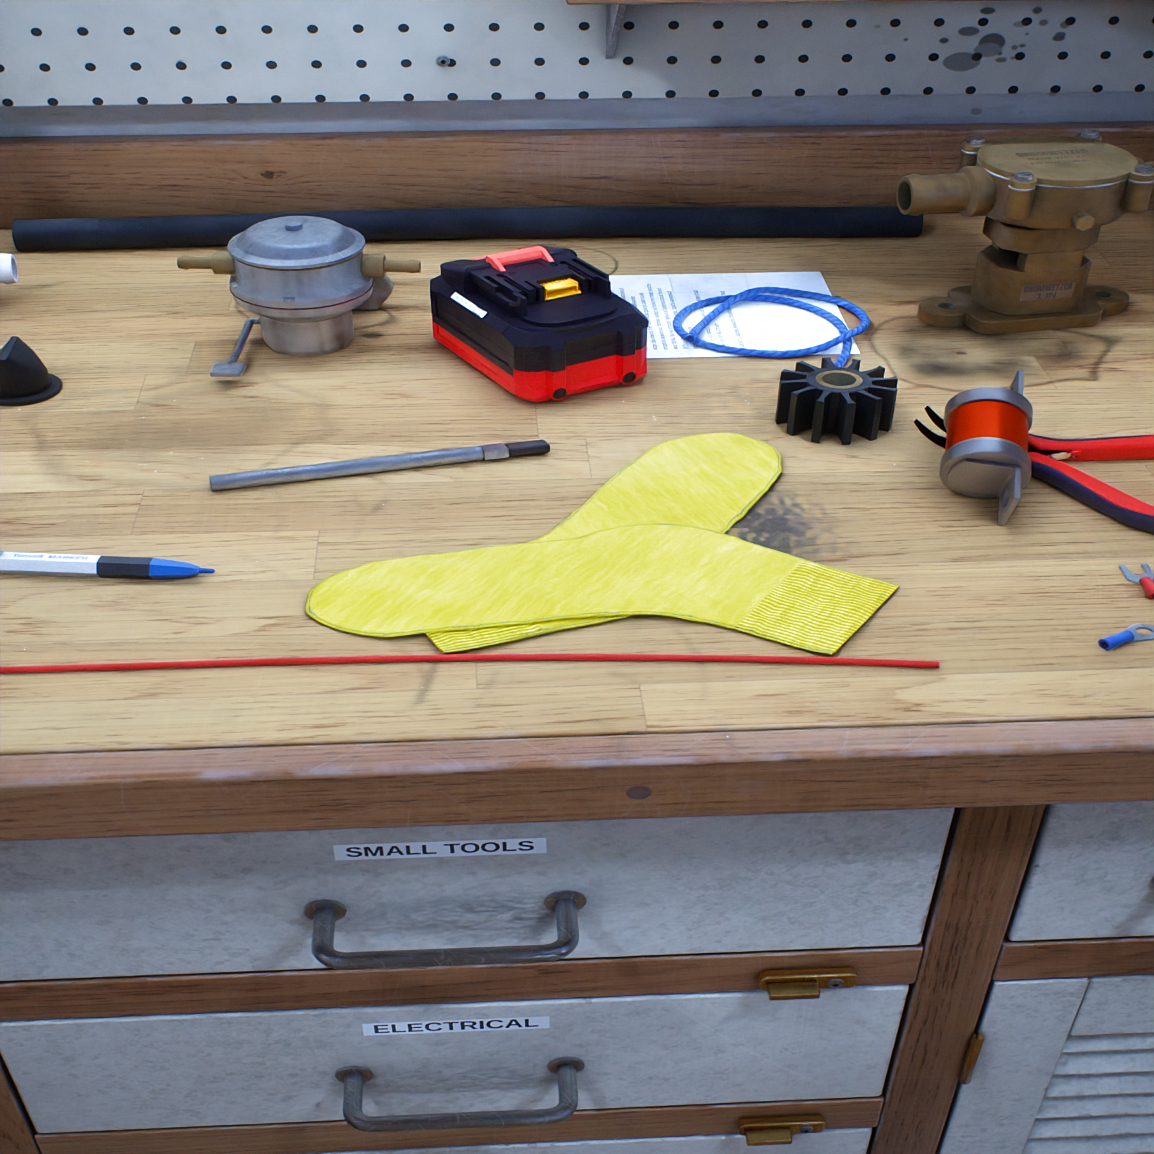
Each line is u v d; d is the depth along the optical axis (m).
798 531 0.770
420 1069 0.839
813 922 0.768
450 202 1.087
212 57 1.004
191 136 1.054
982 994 0.820
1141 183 0.889
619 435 0.850
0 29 0.984
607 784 0.639
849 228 1.068
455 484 0.807
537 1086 0.857
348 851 0.711
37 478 0.810
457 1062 0.836
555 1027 0.819
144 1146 0.878
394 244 1.066
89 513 0.782
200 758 0.630
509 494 0.799
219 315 0.972
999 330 0.954
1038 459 0.811
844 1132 0.911
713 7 1.000
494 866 0.724
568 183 1.082
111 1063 0.819
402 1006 0.800
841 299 0.983
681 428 0.856
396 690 0.667
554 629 0.700
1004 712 0.657
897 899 0.759
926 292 1.005
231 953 0.759
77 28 0.986
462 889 0.735
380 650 0.690
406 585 0.723
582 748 0.636
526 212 1.060
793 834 0.721
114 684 0.669
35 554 0.734
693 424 0.860
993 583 0.735
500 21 0.998
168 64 1.005
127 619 0.708
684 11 1.000
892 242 1.073
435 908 0.744
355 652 0.689
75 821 0.636
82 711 0.654
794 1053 0.849
